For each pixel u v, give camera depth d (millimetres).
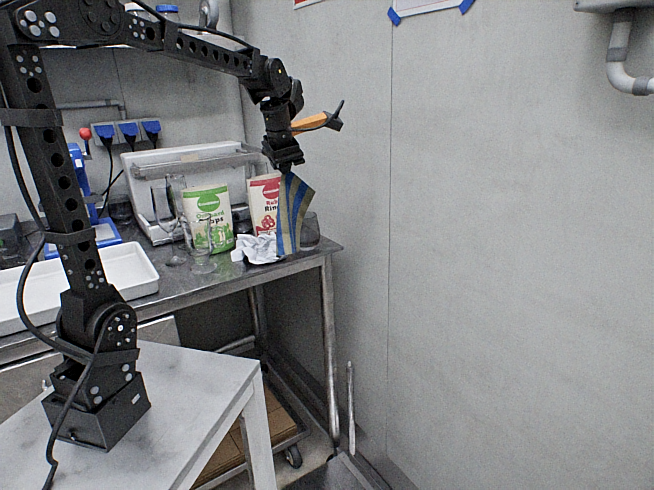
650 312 616
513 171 750
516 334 832
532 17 655
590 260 672
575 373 743
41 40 422
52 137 483
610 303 662
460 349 979
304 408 1820
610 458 726
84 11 454
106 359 529
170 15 1479
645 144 570
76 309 530
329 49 1123
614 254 639
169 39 587
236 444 1430
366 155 1101
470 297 913
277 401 1614
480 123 783
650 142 564
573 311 718
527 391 844
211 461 1369
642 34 542
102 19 474
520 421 878
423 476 1248
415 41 867
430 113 881
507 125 738
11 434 583
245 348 2050
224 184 1169
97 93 1428
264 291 2050
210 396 639
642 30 541
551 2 626
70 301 534
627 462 701
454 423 1064
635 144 580
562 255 711
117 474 516
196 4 1514
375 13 944
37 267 1073
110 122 1423
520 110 710
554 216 706
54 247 1156
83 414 530
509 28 691
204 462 572
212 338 1976
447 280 960
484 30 730
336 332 1500
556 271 727
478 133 793
